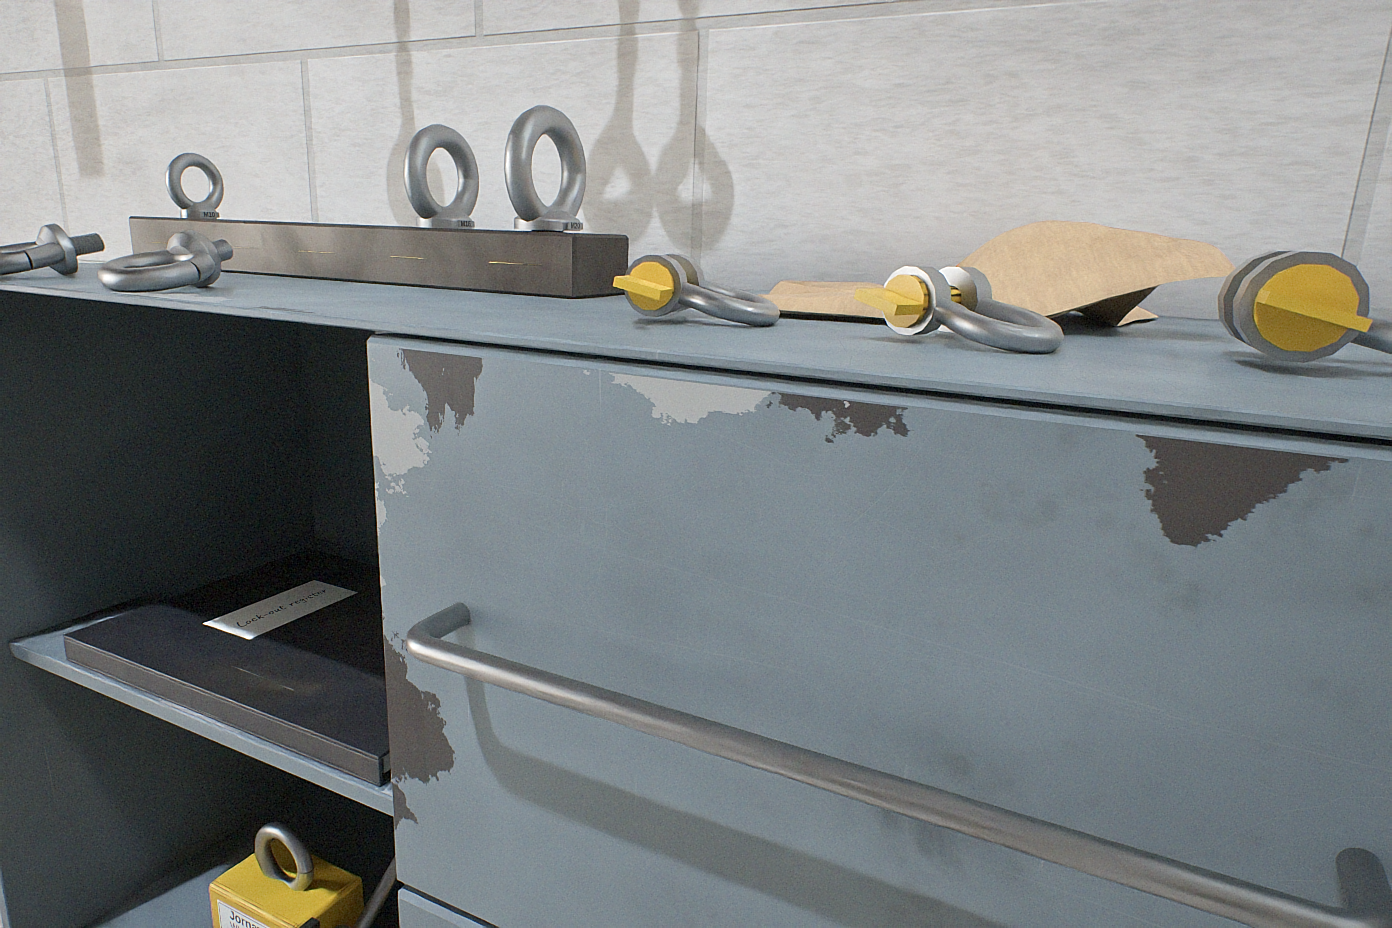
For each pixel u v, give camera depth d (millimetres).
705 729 284
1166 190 523
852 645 293
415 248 548
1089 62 528
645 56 654
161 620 661
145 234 663
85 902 748
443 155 757
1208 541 238
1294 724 238
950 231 583
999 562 265
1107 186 537
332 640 639
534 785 374
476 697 379
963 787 286
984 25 549
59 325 664
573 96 688
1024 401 263
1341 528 224
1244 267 330
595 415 320
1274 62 488
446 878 413
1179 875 226
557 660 353
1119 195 535
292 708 548
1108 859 233
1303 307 281
